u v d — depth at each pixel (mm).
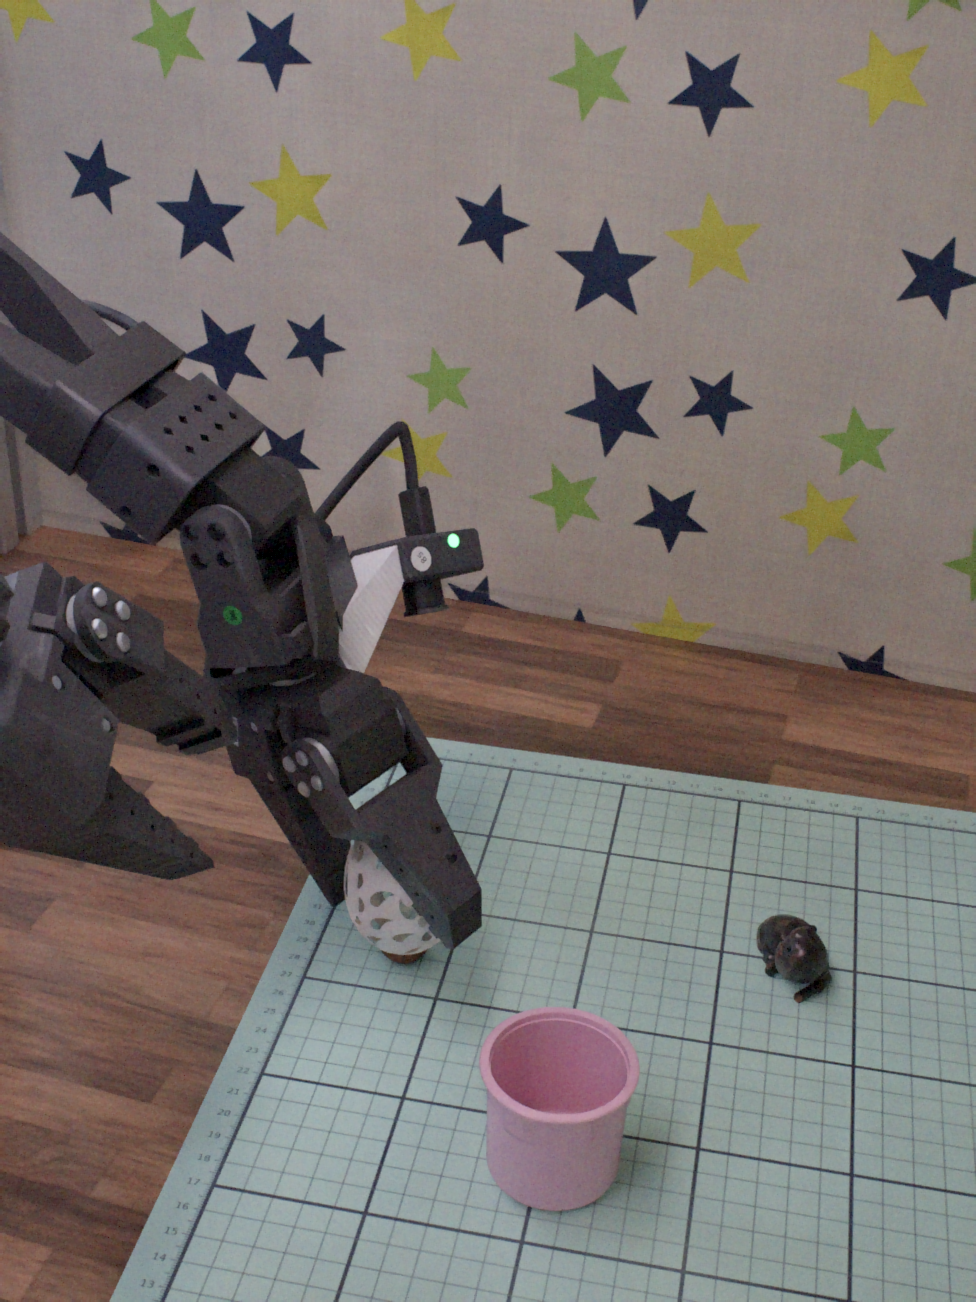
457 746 749
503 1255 511
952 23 667
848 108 694
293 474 568
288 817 612
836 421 761
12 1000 604
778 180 717
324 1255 509
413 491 611
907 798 729
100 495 540
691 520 807
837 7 677
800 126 704
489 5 718
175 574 885
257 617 543
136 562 895
